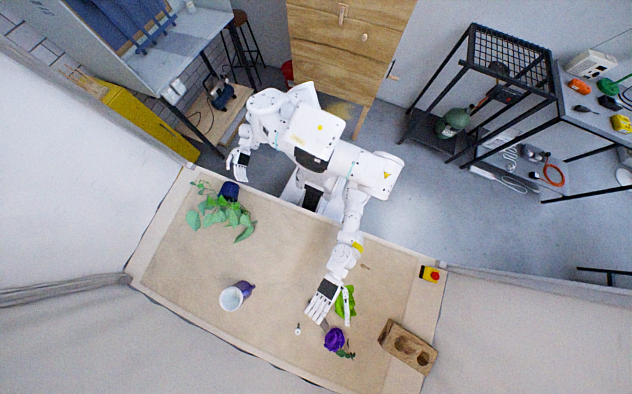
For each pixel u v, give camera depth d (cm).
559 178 147.6
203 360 59.1
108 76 90.9
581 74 94.4
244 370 62.4
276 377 65.4
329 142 35.8
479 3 97.2
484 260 147.8
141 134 66.4
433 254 150.2
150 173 79.7
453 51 120.9
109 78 93.0
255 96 50.5
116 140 61.3
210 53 177.9
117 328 55.3
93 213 61.8
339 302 75.6
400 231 156.4
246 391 53.7
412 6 69.3
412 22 121.6
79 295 60.3
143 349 53.1
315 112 35.0
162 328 65.1
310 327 75.0
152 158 78.3
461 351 58.7
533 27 95.0
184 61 97.7
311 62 116.9
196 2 112.8
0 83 33.5
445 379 59.7
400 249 84.5
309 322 75.6
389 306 77.1
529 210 160.8
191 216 75.5
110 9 83.6
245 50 207.3
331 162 46.8
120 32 91.7
